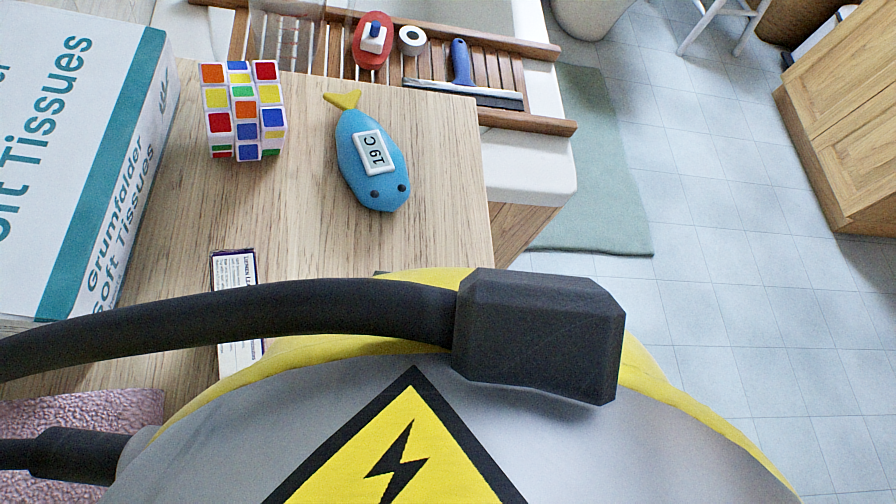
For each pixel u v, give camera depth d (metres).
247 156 0.413
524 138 0.924
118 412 0.309
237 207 0.416
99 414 0.306
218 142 0.392
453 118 0.514
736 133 1.964
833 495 1.391
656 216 1.674
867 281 1.790
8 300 0.281
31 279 0.289
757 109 2.065
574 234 1.542
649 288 1.541
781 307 1.638
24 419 0.300
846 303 1.718
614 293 1.501
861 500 1.405
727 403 1.434
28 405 0.303
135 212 0.369
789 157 1.982
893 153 1.629
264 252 0.406
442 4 1.555
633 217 1.629
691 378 1.441
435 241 0.448
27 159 0.318
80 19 0.372
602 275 1.519
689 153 1.847
